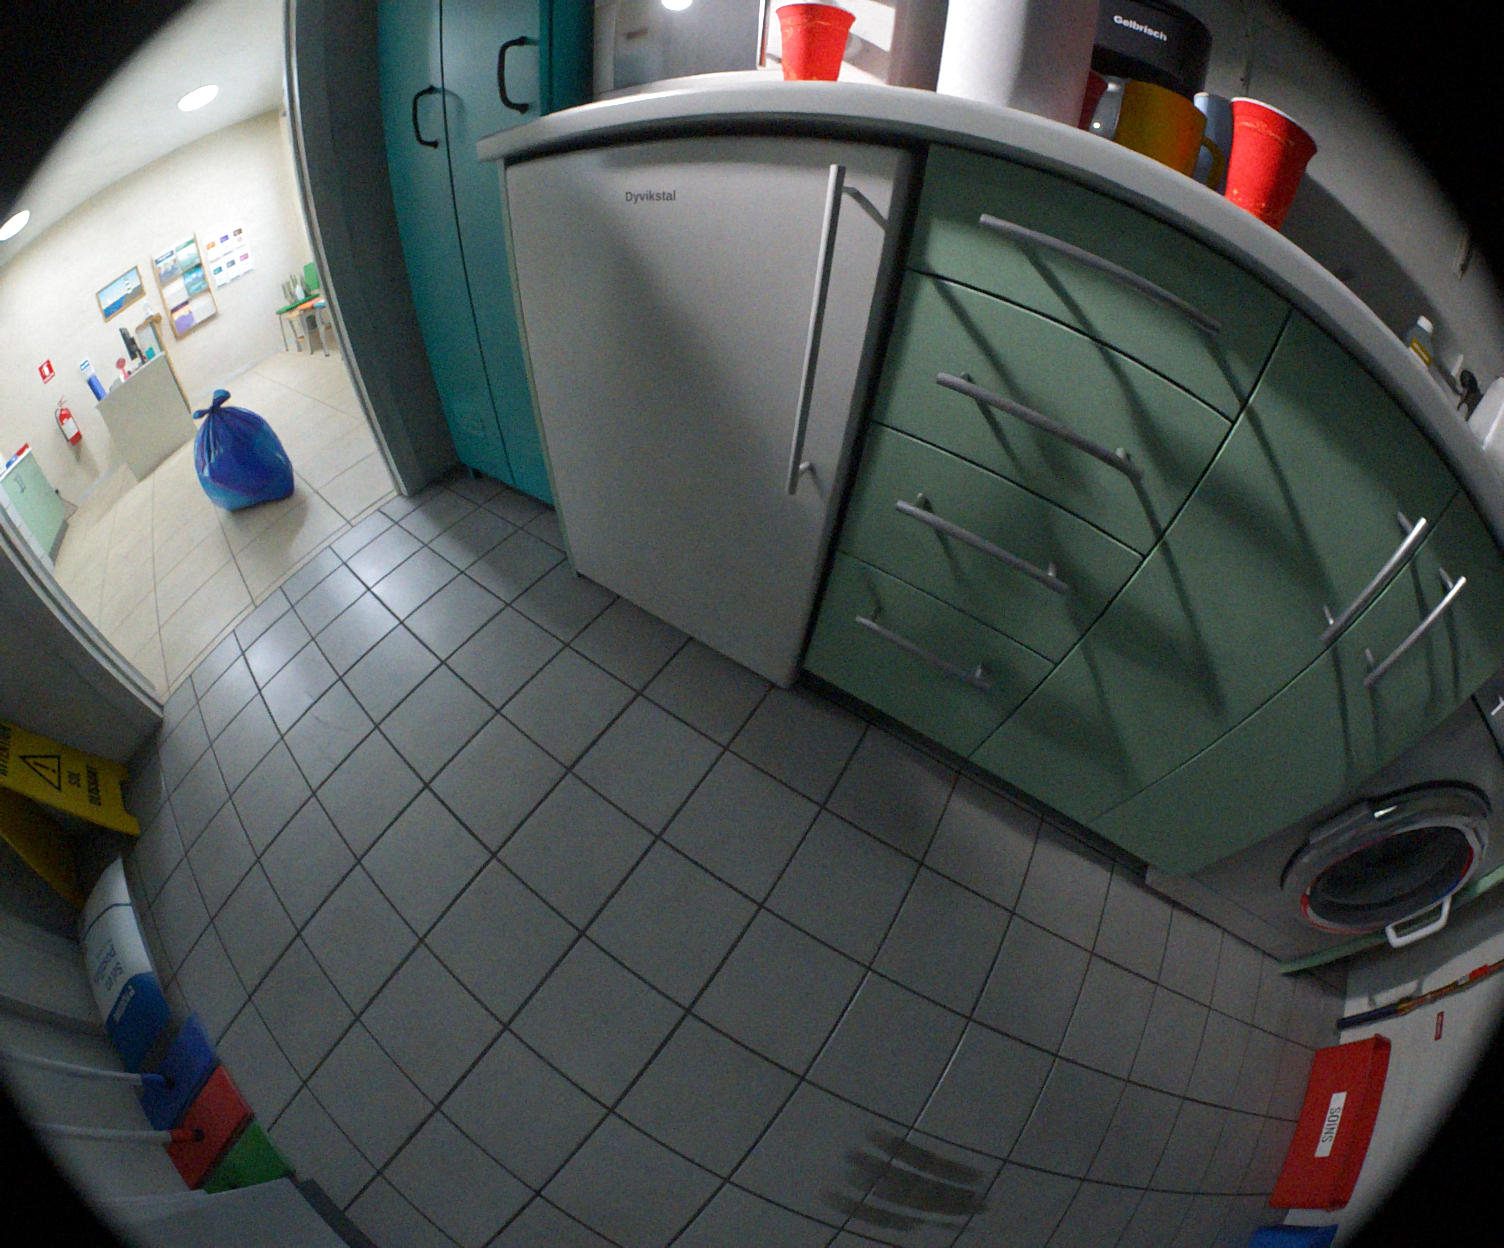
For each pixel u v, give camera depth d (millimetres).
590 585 1072
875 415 449
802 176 294
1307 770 323
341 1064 438
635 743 848
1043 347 307
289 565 1087
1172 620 379
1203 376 230
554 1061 521
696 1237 361
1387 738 214
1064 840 757
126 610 942
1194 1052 458
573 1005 577
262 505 1288
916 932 667
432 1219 306
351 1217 255
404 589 1042
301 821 677
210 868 569
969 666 602
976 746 695
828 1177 429
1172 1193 269
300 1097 373
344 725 811
